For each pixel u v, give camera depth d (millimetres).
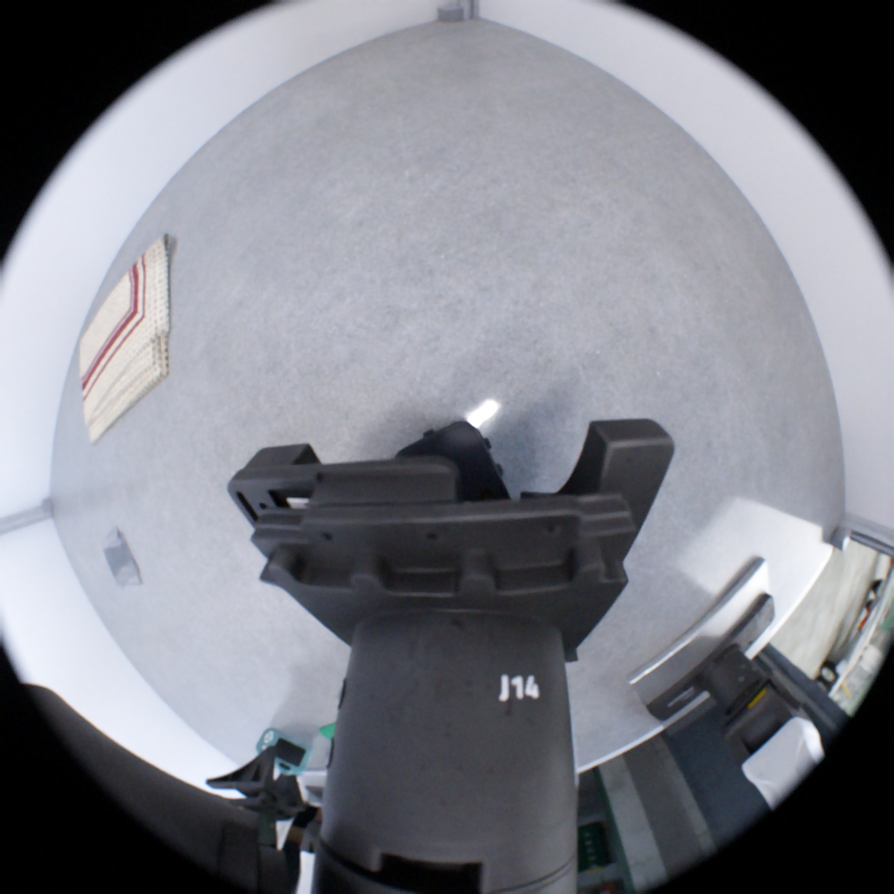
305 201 164
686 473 177
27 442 158
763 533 178
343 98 140
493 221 161
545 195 155
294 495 63
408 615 53
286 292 176
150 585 233
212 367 187
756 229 132
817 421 155
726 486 176
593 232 157
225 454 196
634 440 55
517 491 186
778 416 162
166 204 162
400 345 178
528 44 107
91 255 132
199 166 154
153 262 163
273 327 180
